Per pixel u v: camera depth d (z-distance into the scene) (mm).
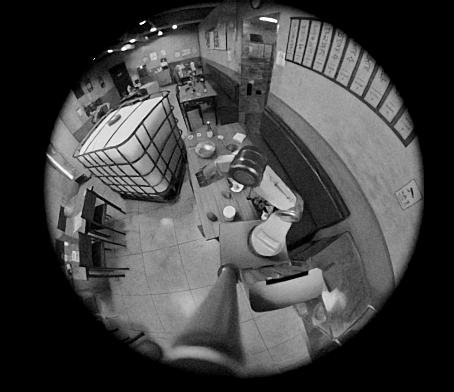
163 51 3183
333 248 698
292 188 1374
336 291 541
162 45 2898
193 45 3453
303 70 701
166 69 3787
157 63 3577
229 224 531
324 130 815
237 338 52
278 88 1102
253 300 226
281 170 1490
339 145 729
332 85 556
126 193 1555
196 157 1224
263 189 352
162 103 1091
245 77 1750
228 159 351
